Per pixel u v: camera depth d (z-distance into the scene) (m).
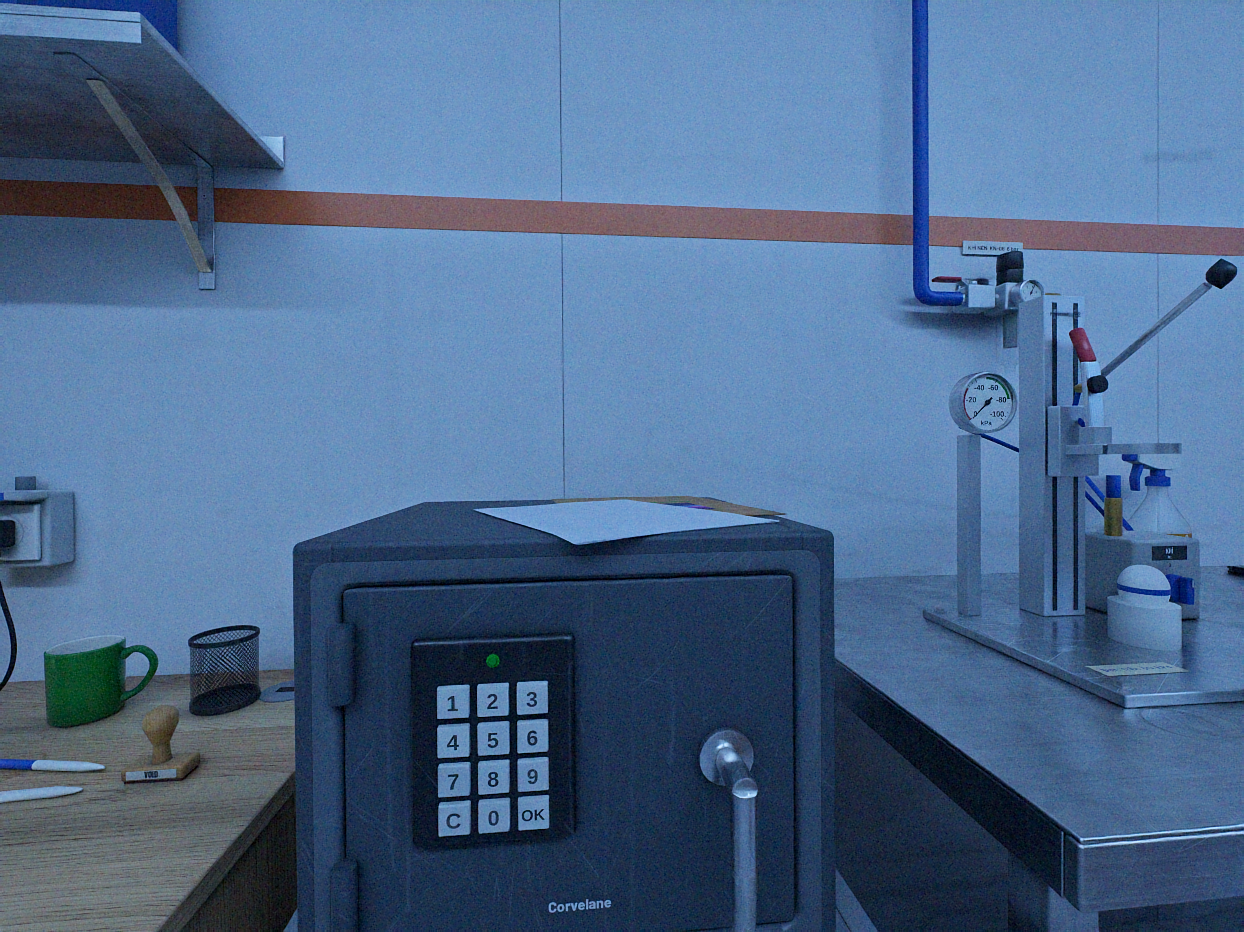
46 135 0.781
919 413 0.995
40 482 0.848
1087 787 0.362
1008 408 0.686
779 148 0.965
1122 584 0.609
